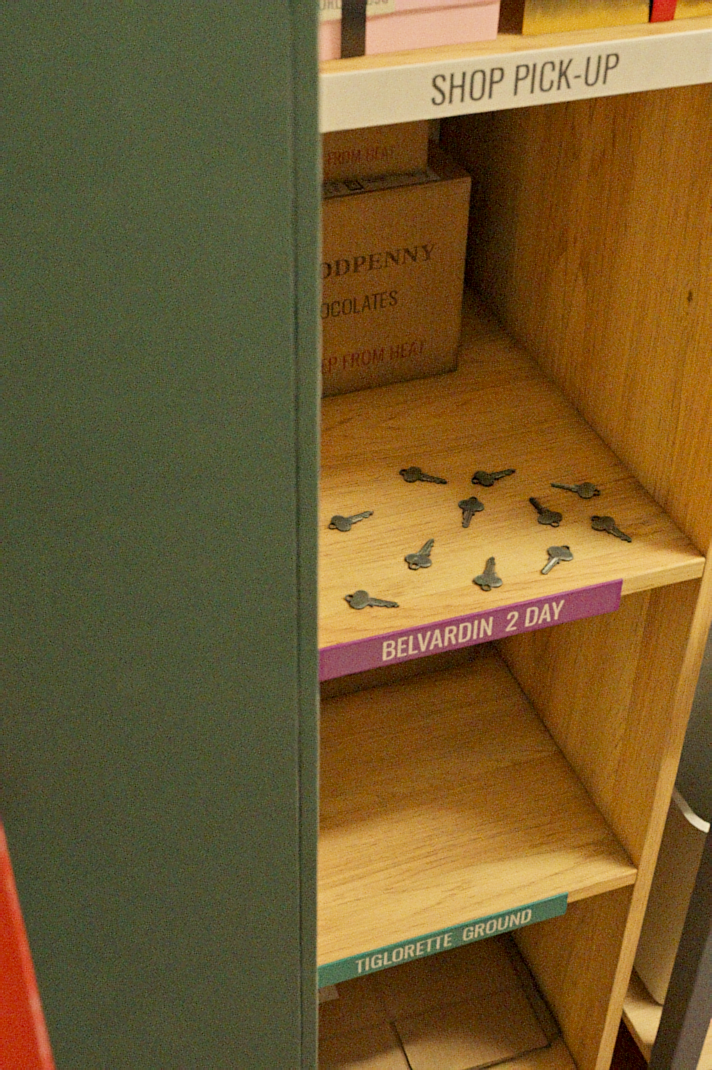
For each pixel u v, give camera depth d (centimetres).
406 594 113.7
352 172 125.0
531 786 151.1
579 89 87.1
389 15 82.9
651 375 120.5
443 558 117.3
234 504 58.4
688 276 111.9
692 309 112.3
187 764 66.6
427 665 163.0
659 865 162.7
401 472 126.1
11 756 62.5
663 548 118.9
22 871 67.1
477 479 125.7
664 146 111.5
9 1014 52.5
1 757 62.3
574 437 131.3
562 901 140.8
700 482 116.4
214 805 69.0
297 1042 83.9
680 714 129.6
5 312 49.8
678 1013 159.6
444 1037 170.3
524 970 178.6
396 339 134.6
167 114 47.6
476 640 113.7
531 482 125.7
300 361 55.3
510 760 153.9
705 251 109.0
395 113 83.8
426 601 113.1
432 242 129.7
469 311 149.0
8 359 51.0
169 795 67.5
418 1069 167.0
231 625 62.3
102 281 50.4
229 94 47.9
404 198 125.8
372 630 110.3
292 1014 82.0
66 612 58.7
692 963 153.8
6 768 62.8
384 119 83.8
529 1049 169.4
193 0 45.7
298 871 74.3
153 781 66.5
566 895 140.4
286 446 57.6
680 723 130.5
